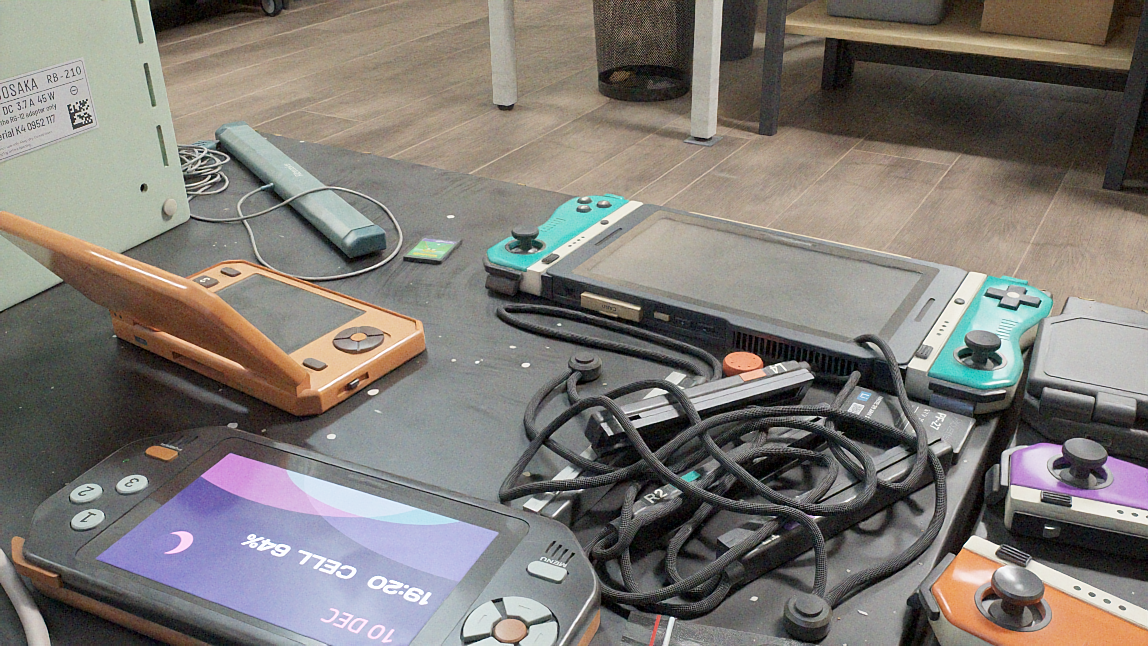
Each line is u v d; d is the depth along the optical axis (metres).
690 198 1.851
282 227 0.600
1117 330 0.437
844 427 0.409
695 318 0.472
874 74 2.553
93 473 0.364
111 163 0.551
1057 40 1.922
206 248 0.575
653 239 0.543
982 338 0.427
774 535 0.337
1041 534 0.347
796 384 0.419
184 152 0.674
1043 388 0.400
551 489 0.355
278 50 2.856
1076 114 2.248
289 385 0.418
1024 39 1.935
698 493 0.348
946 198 1.834
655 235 0.548
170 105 2.407
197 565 0.322
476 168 2.004
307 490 0.354
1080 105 2.305
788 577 0.338
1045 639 0.293
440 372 0.454
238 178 0.672
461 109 2.346
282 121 2.286
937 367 0.423
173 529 0.337
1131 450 0.389
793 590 0.332
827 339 0.445
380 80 2.570
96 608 0.322
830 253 0.523
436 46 2.870
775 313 0.469
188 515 0.343
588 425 0.376
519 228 0.534
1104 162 1.983
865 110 2.295
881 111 2.287
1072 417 0.395
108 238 0.559
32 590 0.338
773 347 0.454
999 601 0.309
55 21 0.505
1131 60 1.794
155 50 0.563
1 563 0.341
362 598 0.308
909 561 0.341
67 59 0.515
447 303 0.512
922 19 2.041
